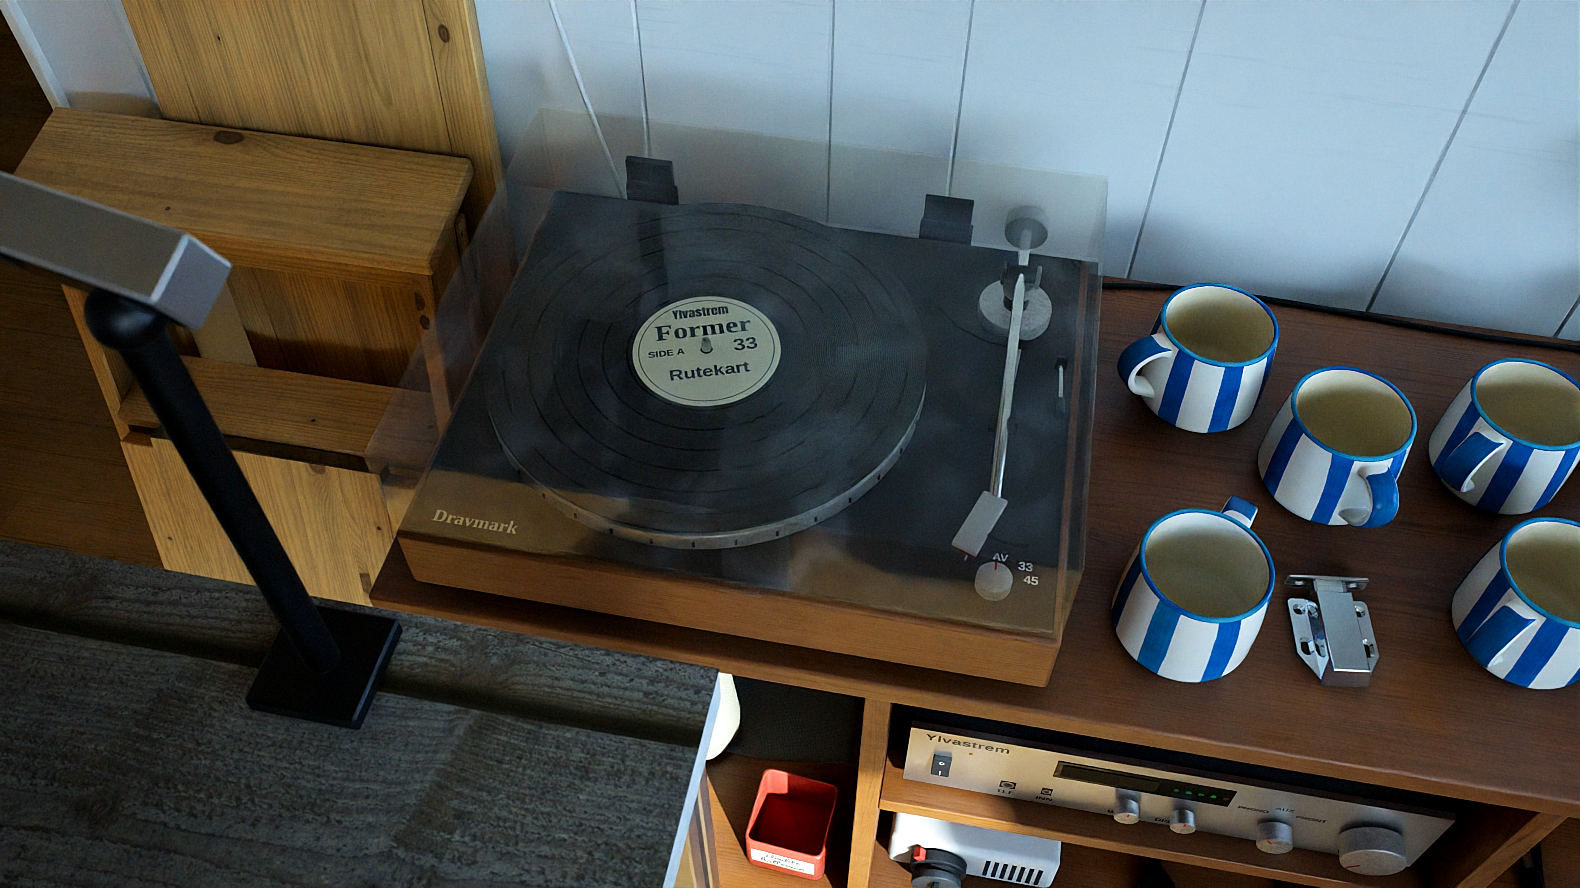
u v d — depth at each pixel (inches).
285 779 25.13
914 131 40.73
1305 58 36.25
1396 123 37.28
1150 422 38.60
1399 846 36.87
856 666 33.49
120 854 24.17
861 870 44.28
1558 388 36.26
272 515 49.26
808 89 40.25
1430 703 32.91
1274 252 41.73
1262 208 40.49
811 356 34.81
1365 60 35.95
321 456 47.44
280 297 49.67
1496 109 36.33
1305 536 36.09
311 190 42.41
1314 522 36.39
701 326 35.46
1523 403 37.45
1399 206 39.46
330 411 48.44
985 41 37.77
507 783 25.13
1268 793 36.95
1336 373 36.11
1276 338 36.62
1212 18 35.86
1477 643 31.58
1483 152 37.46
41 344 73.16
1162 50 36.91
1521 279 40.69
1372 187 39.12
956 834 47.16
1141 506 36.70
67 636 27.05
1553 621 31.05
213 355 57.03
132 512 66.00
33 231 17.04
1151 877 48.15
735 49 39.61
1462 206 39.02
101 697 26.18
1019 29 37.26
